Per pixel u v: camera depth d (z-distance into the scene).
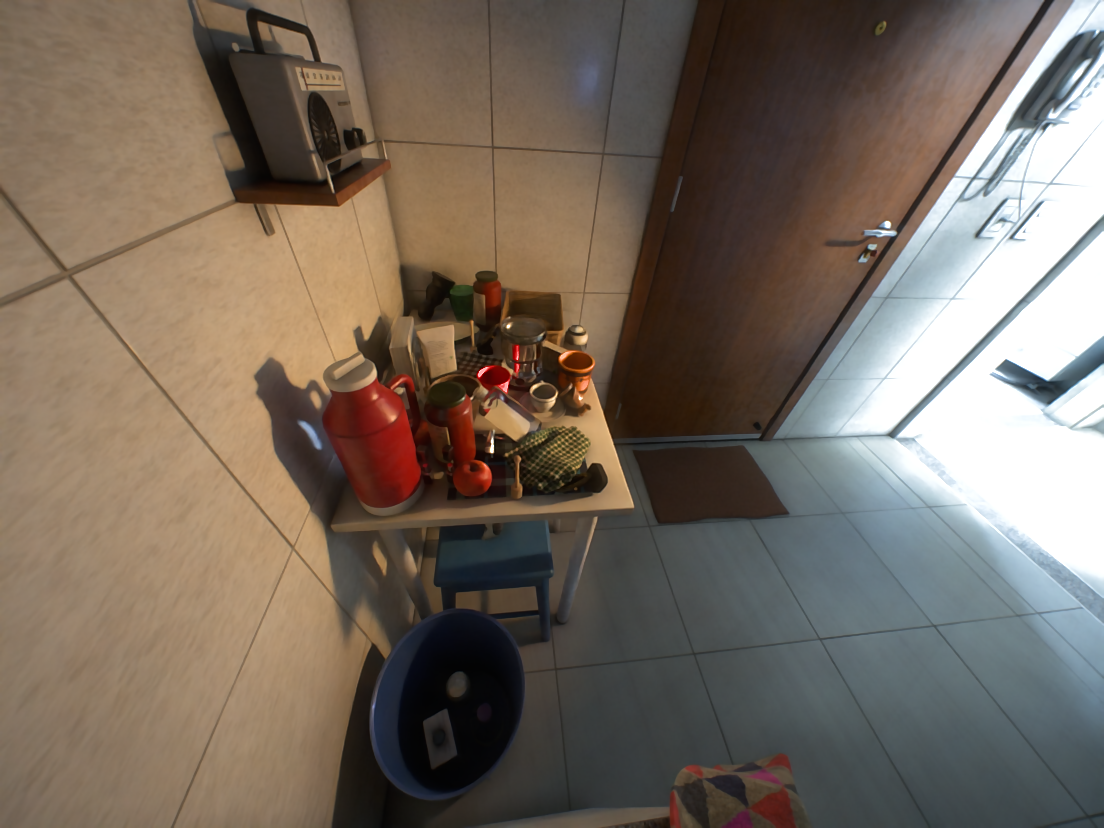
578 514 0.662
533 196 1.035
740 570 1.357
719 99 0.930
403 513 0.631
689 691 1.067
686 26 0.833
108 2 0.281
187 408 0.348
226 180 0.403
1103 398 2.003
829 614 1.255
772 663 1.133
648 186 1.048
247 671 0.418
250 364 0.437
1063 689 1.122
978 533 1.541
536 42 0.825
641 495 1.589
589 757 0.947
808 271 1.282
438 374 0.811
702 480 1.667
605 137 0.961
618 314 1.318
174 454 0.332
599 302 1.278
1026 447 1.983
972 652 1.188
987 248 1.292
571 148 0.968
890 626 1.236
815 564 1.392
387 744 0.701
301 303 0.553
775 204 1.118
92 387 0.266
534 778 0.912
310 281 0.581
